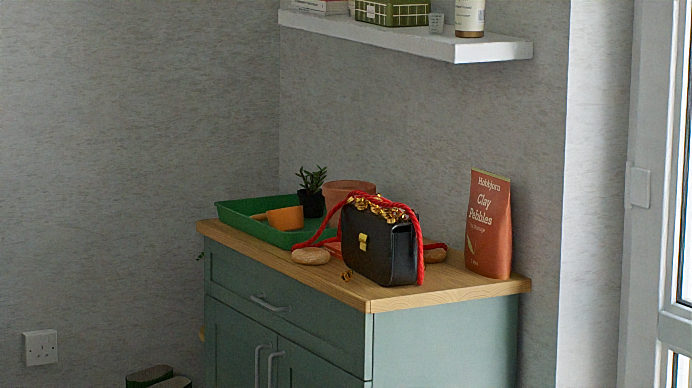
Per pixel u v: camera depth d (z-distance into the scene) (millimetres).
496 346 3746
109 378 4619
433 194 4059
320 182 4259
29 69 4353
